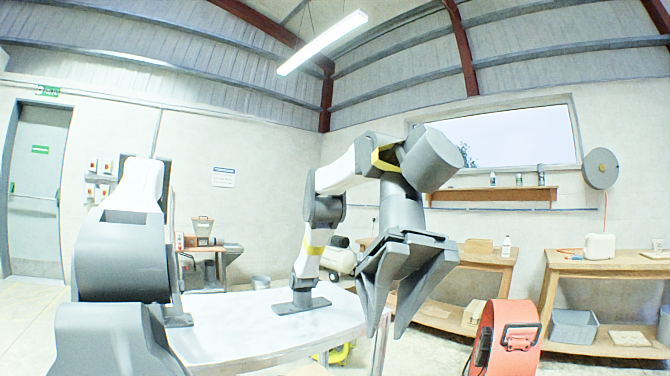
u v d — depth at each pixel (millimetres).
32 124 748
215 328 429
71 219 1145
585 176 1158
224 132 2628
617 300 769
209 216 2473
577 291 1088
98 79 1391
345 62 3876
